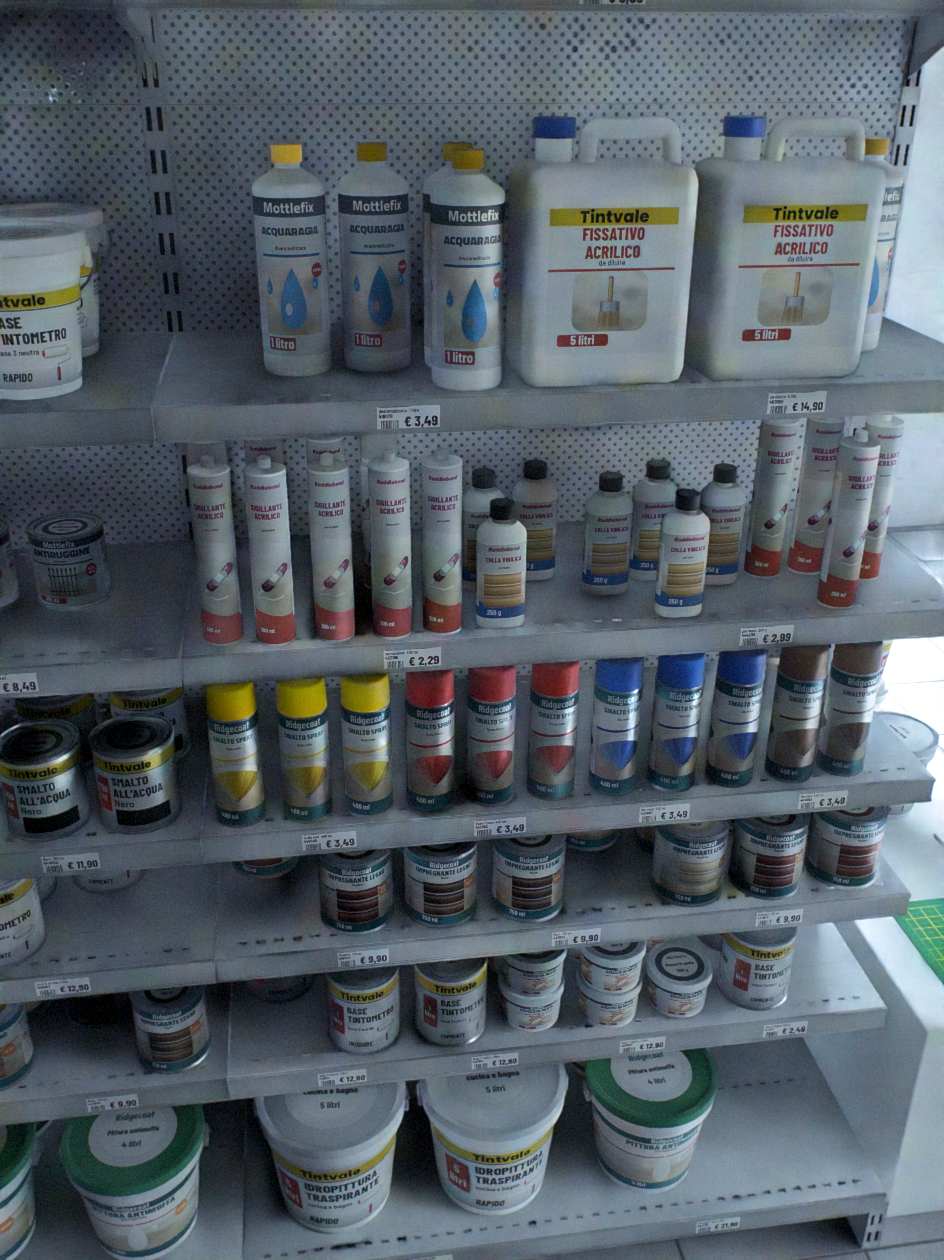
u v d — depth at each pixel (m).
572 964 1.916
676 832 1.669
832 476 1.569
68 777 1.494
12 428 1.260
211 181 1.530
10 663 1.387
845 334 1.359
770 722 1.635
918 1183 1.973
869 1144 2.037
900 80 1.598
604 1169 1.899
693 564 1.472
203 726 1.765
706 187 1.321
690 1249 1.948
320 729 1.496
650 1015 1.816
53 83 1.456
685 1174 1.893
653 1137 1.793
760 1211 1.843
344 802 1.590
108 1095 1.681
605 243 1.275
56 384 1.304
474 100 1.565
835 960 1.927
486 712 1.518
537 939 1.672
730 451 1.798
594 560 1.539
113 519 1.706
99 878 1.717
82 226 1.394
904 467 4.752
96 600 1.531
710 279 1.327
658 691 1.566
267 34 1.466
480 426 1.331
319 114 1.514
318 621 1.435
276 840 1.536
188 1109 1.781
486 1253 1.796
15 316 1.249
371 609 1.523
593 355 1.327
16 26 1.424
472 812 1.570
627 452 1.775
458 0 1.207
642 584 1.596
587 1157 1.930
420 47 1.497
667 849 1.685
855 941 2.044
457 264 1.271
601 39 1.523
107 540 1.718
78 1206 1.845
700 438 1.782
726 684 1.564
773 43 1.587
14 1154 1.708
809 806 1.638
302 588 1.581
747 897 1.727
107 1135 1.738
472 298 1.286
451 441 1.728
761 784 1.632
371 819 1.555
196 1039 1.710
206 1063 1.728
